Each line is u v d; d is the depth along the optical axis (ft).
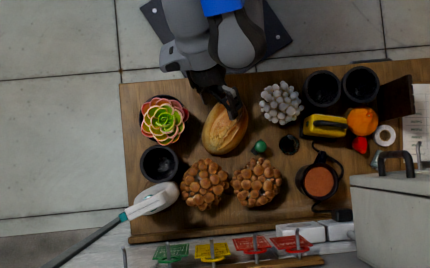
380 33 6.957
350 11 6.954
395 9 6.989
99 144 6.670
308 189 3.498
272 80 3.844
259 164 3.578
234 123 3.570
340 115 3.855
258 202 3.554
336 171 3.828
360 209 2.331
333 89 3.650
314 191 3.499
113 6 6.789
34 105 6.657
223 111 3.561
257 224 3.634
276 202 3.791
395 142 3.865
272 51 6.823
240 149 3.800
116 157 6.672
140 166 3.448
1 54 6.674
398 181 1.852
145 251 3.248
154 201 2.879
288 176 3.807
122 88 3.782
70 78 6.702
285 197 3.796
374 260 2.199
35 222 6.569
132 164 3.752
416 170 2.346
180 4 2.619
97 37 6.753
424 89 3.886
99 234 4.197
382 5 6.982
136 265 2.803
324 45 6.907
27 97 6.658
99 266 2.875
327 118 3.500
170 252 2.378
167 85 3.800
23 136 6.626
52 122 6.656
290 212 3.791
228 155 3.793
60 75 6.700
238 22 2.409
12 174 6.590
